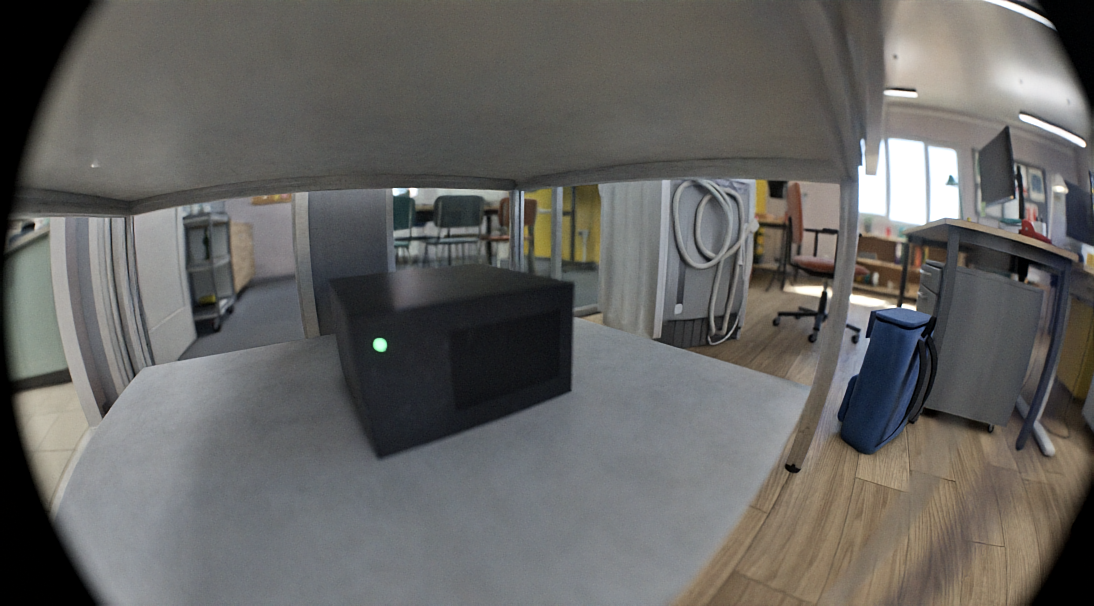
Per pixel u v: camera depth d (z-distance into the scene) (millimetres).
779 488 644
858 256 3325
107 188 232
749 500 378
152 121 165
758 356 1486
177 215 1086
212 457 333
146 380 449
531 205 3008
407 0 173
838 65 153
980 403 535
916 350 609
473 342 541
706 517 361
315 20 162
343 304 463
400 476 426
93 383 337
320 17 160
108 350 435
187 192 572
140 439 263
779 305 2536
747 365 1390
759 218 3398
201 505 232
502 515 376
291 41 177
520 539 339
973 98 1373
